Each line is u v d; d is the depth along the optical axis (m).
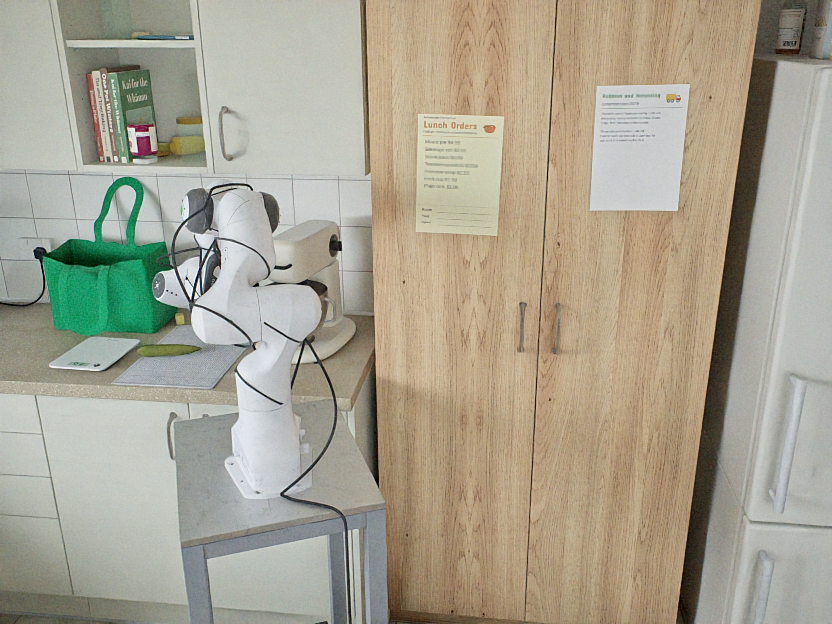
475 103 1.861
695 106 1.802
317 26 1.970
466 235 1.976
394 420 2.188
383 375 2.144
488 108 1.862
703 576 2.263
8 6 2.053
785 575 1.912
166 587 2.334
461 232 1.974
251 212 1.611
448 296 2.039
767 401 1.769
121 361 2.219
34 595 2.498
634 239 1.926
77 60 2.135
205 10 1.992
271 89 2.039
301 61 2.005
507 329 2.050
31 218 2.601
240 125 2.083
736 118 1.800
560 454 2.158
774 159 1.779
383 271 2.038
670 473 2.135
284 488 1.540
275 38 1.993
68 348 2.312
